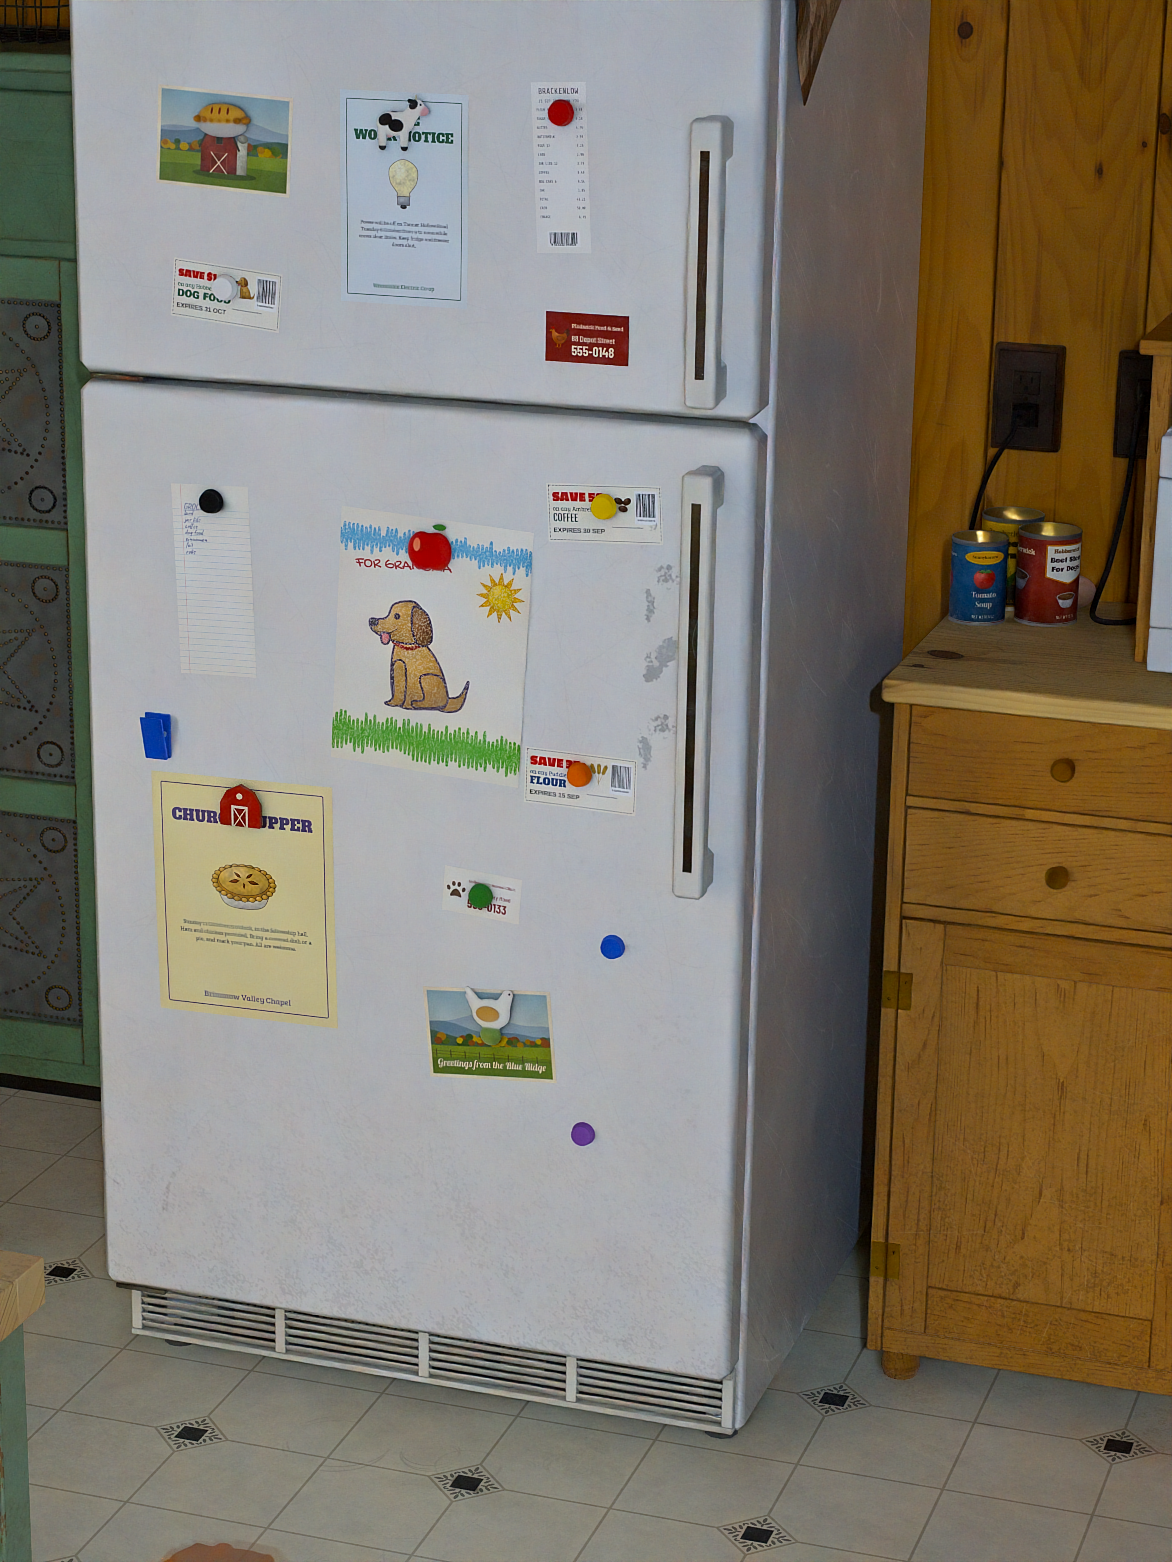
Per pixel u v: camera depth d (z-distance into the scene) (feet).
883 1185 12.708
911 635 13.699
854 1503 12.027
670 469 11.134
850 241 11.971
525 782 11.612
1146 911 12.080
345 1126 12.222
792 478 11.536
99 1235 14.137
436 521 11.453
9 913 13.875
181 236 11.471
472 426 11.319
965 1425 12.613
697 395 10.855
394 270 11.253
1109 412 13.189
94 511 11.866
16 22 14.231
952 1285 12.740
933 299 13.292
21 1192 14.553
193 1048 12.339
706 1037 11.659
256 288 11.432
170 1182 12.530
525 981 11.825
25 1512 7.511
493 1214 12.123
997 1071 12.444
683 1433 12.518
